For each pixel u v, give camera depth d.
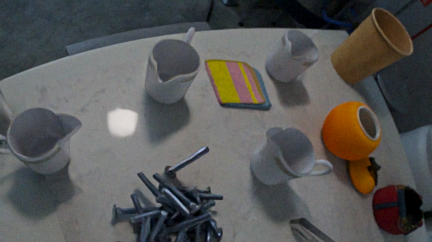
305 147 0.279
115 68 0.356
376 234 0.341
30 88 0.358
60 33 1.260
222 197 0.315
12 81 0.359
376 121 0.261
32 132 0.322
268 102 0.342
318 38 0.359
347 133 0.279
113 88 0.355
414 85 0.737
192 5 1.264
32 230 0.349
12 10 1.275
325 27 0.708
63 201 0.349
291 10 0.816
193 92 0.354
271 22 1.250
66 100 0.355
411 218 0.320
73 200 0.349
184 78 0.273
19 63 1.255
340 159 0.347
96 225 0.347
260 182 0.347
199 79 0.354
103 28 1.259
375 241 0.341
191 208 0.304
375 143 0.262
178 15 1.259
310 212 0.345
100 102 0.354
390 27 0.241
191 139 0.351
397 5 0.622
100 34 1.257
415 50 0.653
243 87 0.342
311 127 0.350
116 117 0.353
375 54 0.258
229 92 0.341
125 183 0.349
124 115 0.353
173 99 0.329
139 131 0.352
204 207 0.312
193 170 0.349
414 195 0.303
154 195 0.320
